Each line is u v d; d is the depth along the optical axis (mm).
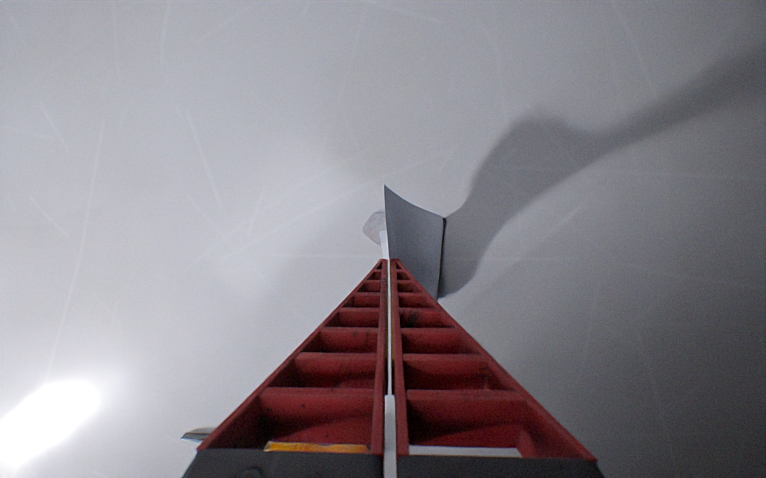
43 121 229
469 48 205
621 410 219
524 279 216
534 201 211
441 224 205
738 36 194
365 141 215
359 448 216
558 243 212
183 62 219
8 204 237
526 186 210
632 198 206
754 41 194
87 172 230
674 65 198
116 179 229
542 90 204
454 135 211
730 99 197
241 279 230
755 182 201
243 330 233
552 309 216
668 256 208
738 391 213
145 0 217
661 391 216
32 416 251
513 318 219
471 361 76
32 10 223
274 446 224
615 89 201
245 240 227
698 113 199
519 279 216
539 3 200
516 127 207
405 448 53
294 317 229
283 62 214
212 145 222
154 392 242
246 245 227
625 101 202
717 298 208
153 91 222
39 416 251
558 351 218
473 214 214
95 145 228
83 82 225
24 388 250
